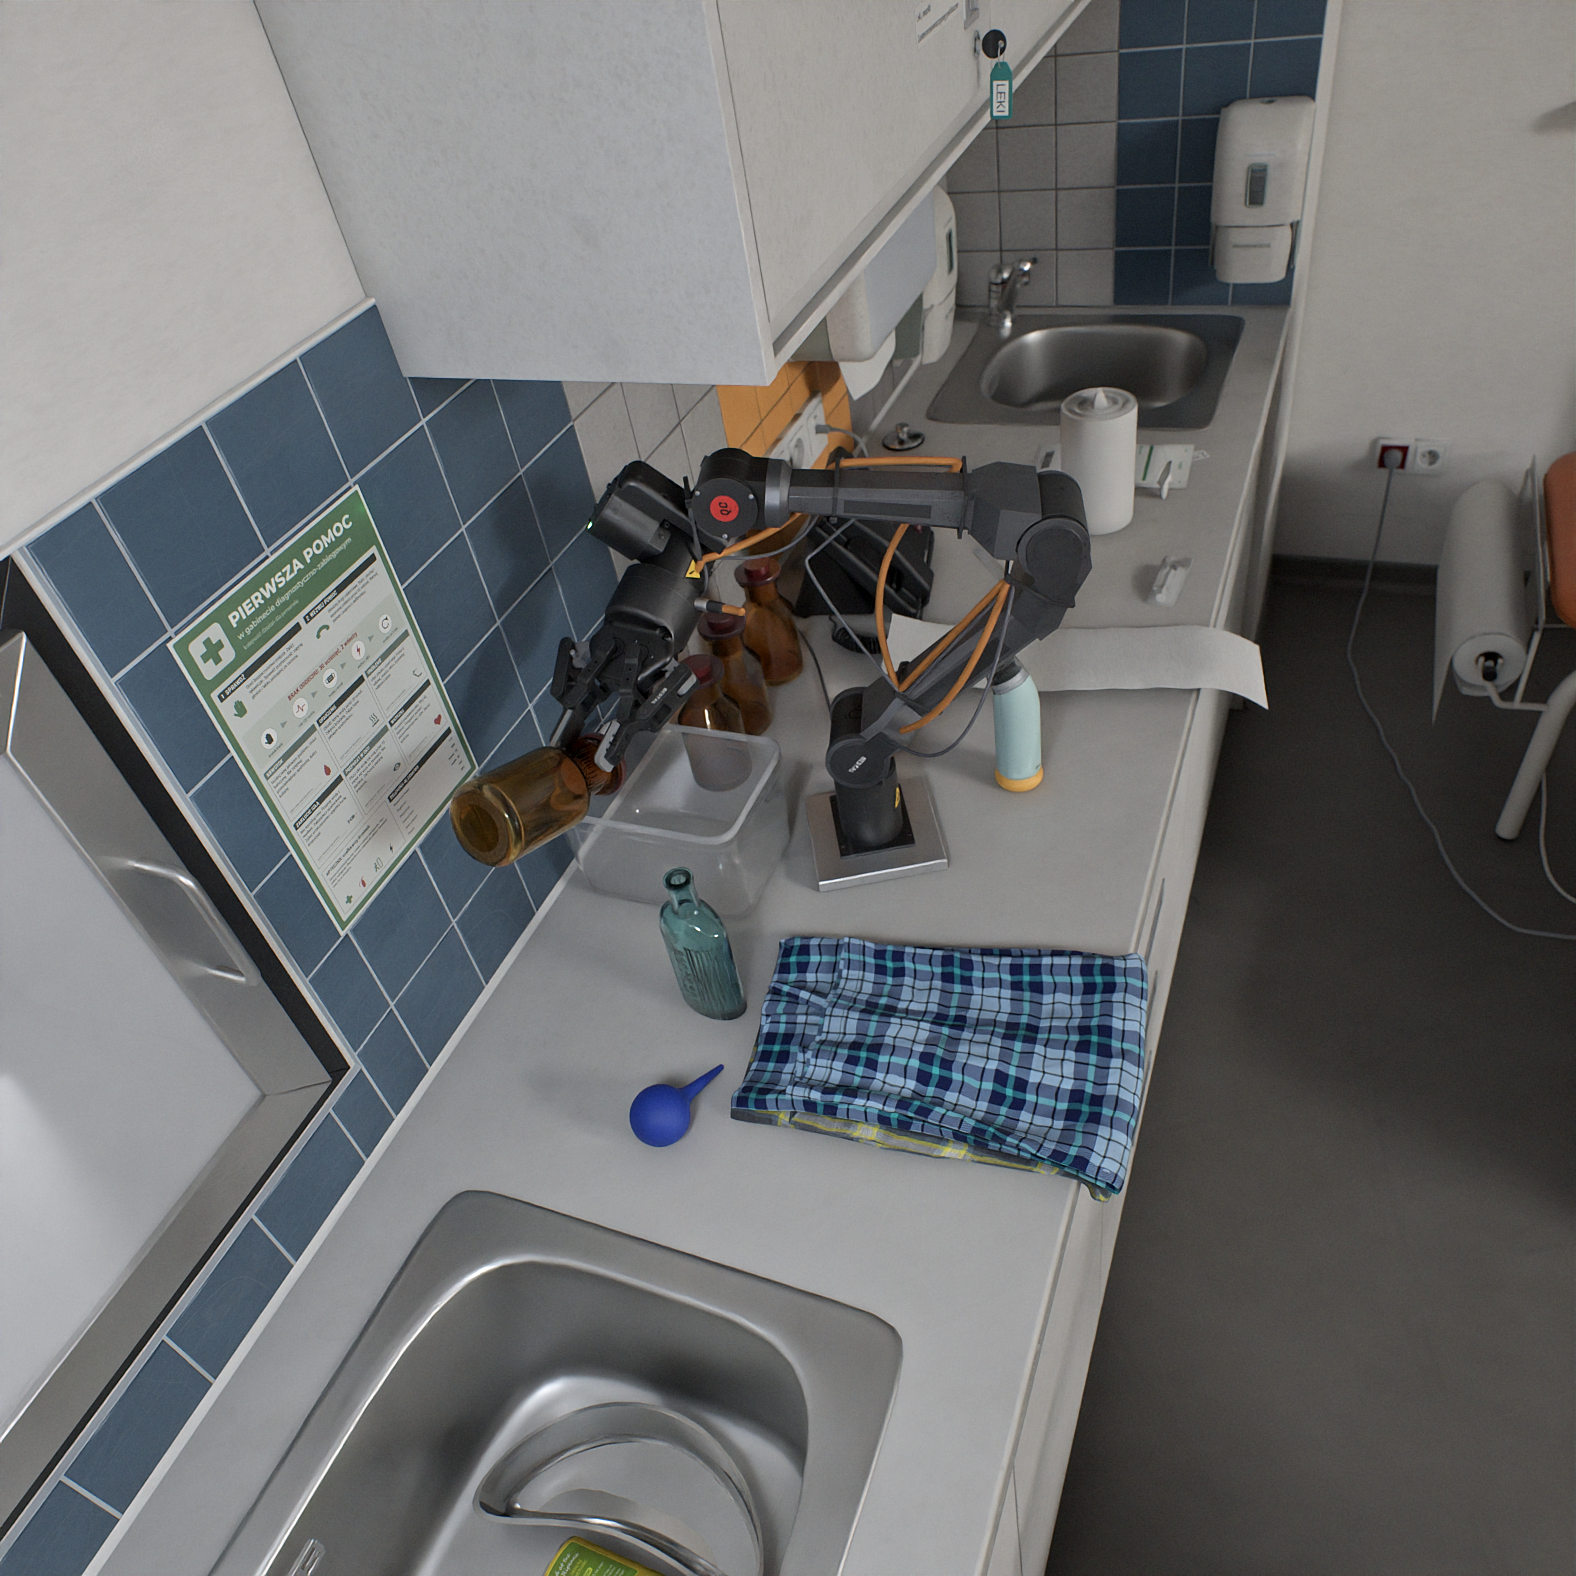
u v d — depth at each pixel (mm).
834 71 887
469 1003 1187
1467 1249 1752
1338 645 2778
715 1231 985
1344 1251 1776
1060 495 1002
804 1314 922
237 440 841
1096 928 1154
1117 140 2005
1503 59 2169
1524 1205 1785
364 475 957
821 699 1476
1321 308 2552
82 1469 846
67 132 709
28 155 691
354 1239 1030
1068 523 976
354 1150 1062
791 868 1273
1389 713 2589
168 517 799
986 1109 1009
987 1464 829
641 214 810
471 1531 1013
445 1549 1004
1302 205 1913
